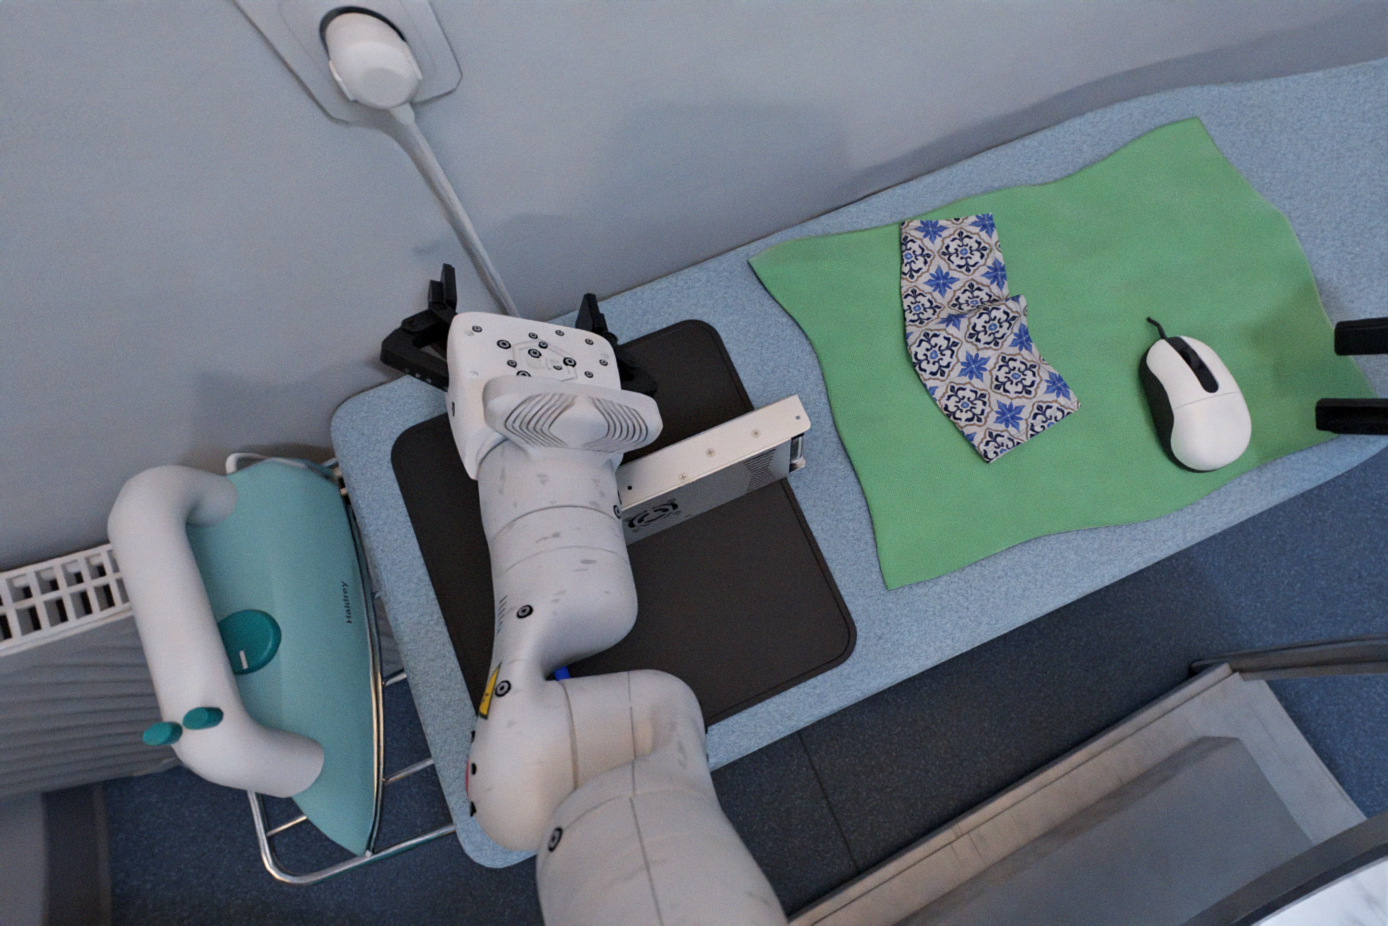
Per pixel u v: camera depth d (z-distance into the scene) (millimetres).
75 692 835
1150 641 1444
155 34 410
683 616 566
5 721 839
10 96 425
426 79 453
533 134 536
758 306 634
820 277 637
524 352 468
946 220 653
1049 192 663
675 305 634
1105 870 1108
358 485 590
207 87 432
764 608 568
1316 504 1517
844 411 610
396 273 600
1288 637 1449
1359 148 679
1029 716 1405
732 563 576
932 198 663
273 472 540
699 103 575
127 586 447
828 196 752
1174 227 656
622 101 543
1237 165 675
